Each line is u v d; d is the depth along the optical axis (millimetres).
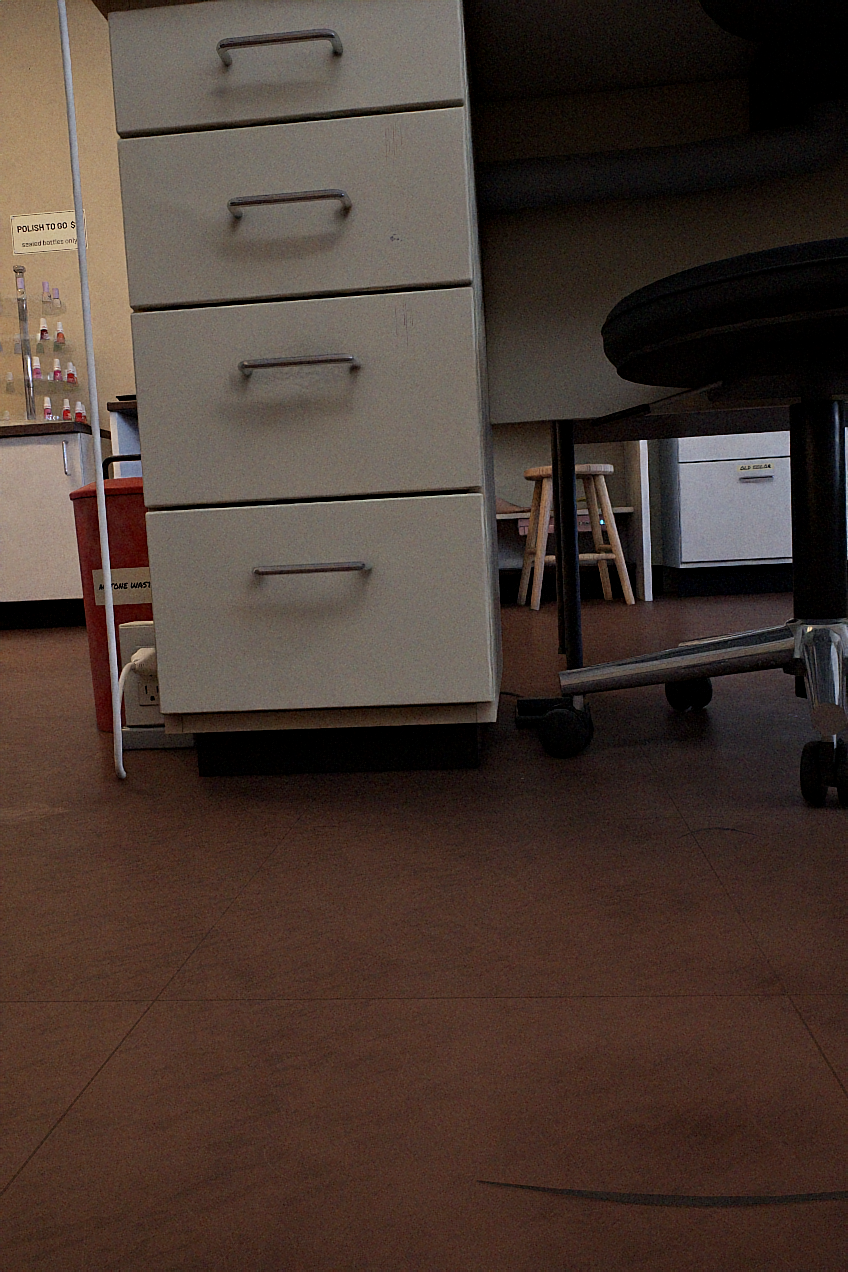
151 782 990
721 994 473
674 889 616
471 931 566
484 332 1153
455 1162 355
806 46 985
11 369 3932
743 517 3318
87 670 2065
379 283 900
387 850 726
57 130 3832
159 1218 333
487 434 1087
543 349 1199
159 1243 321
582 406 1201
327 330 908
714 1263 300
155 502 937
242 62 894
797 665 971
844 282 774
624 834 735
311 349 911
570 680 992
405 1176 349
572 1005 470
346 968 525
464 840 741
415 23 877
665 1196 330
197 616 943
